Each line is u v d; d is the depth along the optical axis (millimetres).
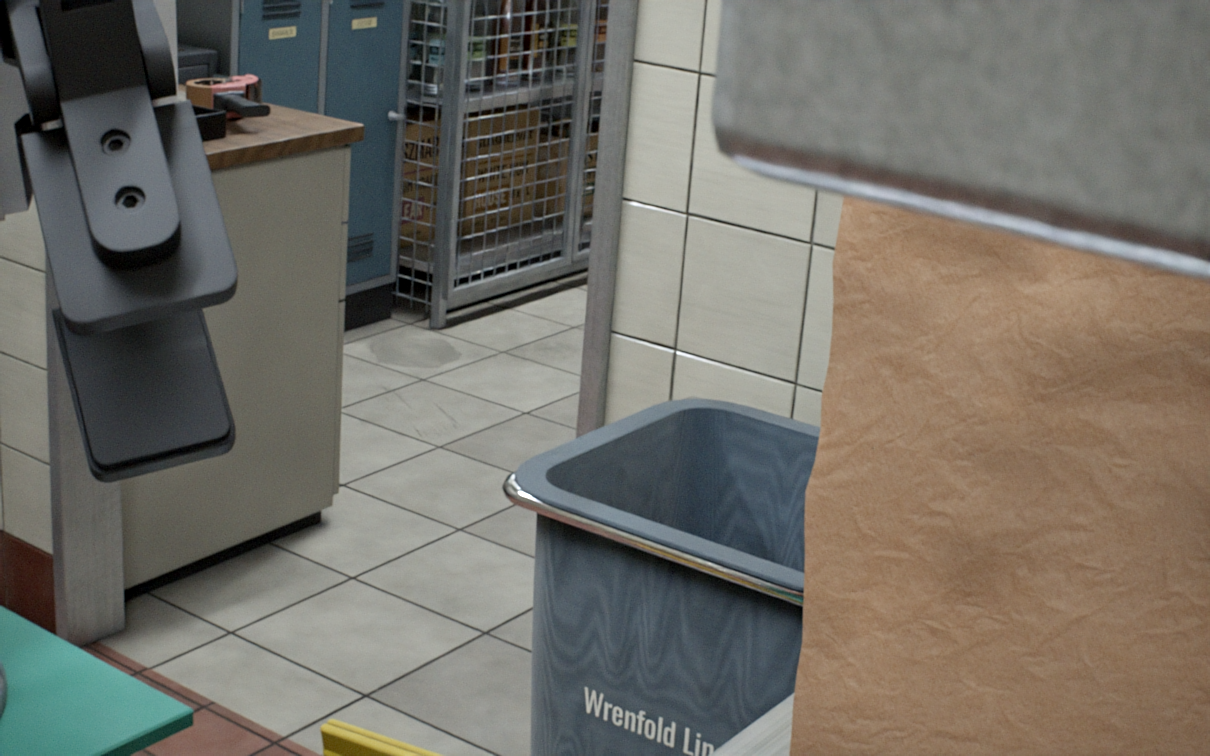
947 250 744
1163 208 80
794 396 1963
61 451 2720
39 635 1109
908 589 793
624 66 1977
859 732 811
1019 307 737
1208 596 743
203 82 3219
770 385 1974
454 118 4409
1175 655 754
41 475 2782
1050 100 82
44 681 1055
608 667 1691
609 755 1719
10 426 2803
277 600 3079
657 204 2006
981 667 791
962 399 757
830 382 780
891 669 804
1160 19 78
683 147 1971
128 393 376
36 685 1049
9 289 2727
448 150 4441
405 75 4436
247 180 3008
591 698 1715
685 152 1971
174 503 3048
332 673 2853
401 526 3418
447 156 4445
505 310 4784
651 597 1639
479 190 4940
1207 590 743
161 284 313
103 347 379
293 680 2819
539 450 3848
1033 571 771
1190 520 737
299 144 3077
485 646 2986
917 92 86
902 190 88
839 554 800
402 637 2991
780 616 1562
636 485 1869
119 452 370
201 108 3036
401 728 2709
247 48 3967
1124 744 771
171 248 314
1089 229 83
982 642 789
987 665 790
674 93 1962
